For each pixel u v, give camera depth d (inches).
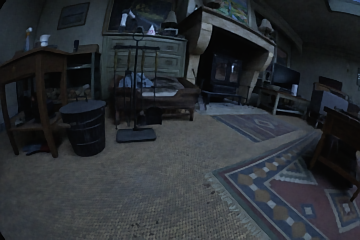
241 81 101.82
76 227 8.88
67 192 13.41
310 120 85.43
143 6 65.97
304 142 39.38
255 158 29.33
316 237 6.17
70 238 6.89
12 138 11.88
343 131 13.91
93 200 14.17
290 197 16.20
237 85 89.23
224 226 13.26
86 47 55.36
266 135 44.06
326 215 8.82
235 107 83.96
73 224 9.05
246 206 16.14
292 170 23.74
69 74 59.45
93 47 63.36
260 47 70.73
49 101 19.63
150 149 30.33
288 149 33.92
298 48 121.01
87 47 55.74
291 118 79.62
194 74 69.59
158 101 42.35
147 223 13.09
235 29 57.43
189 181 21.79
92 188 16.22
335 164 15.48
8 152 11.29
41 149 18.61
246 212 15.08
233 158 29.52
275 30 102.10
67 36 52.87
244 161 28.09
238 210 15.66
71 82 64.09
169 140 35.57
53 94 53.13
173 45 61.89
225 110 72.24
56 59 18.30
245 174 23.69
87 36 60.29
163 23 71.94
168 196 18.14
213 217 14.81
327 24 44.80
